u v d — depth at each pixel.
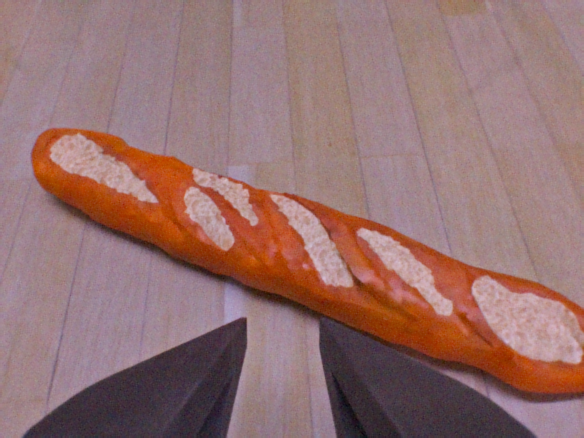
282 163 0.238
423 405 0.081
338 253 0.179
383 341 0.187
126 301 0.200
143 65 0.283
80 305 0.200
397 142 0.242
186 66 0.281
